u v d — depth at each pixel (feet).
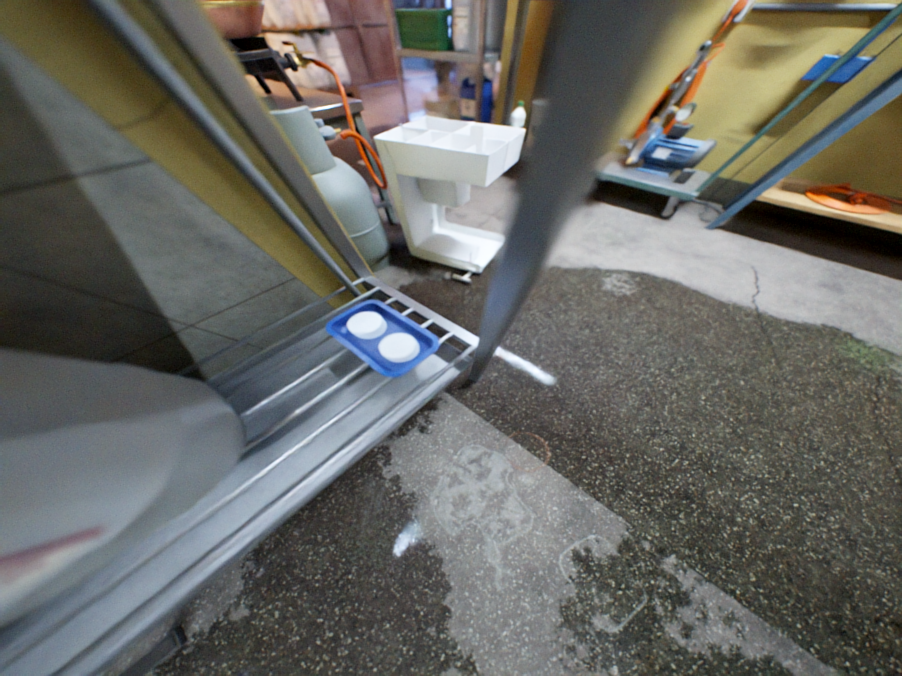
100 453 0.479
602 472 1.813
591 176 0.310
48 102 0.538
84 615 0.821
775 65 2.842
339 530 1.620
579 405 2.110
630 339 2.513
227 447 0.742
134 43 0.461
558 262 3.244
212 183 0.811
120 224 0.740
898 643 1.331
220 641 1.343
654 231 3.663
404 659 1.304
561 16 0.190
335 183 1.978
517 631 1.360
